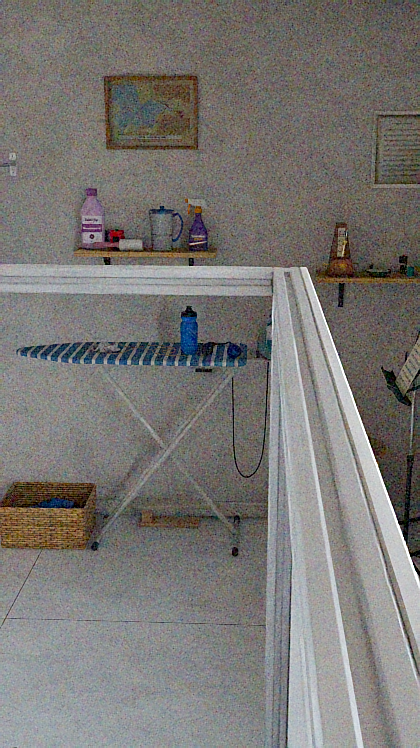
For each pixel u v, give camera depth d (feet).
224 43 12.222
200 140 12.573
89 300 13.264
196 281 2.206
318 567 0.651
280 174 12.636
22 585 11.832
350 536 0.707
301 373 1.257
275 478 2.315
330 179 12.617
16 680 9.762
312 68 12.245
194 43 12.243
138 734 8.879
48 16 12.256
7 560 12.536
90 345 12.891
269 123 12.463
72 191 12.856
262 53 12.229
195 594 11.597
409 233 12.755
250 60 12.261
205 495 13.069
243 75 12.316
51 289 2.218
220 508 13.986
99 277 2.205
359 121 12.393
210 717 9.139
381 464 13.692
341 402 1.067
